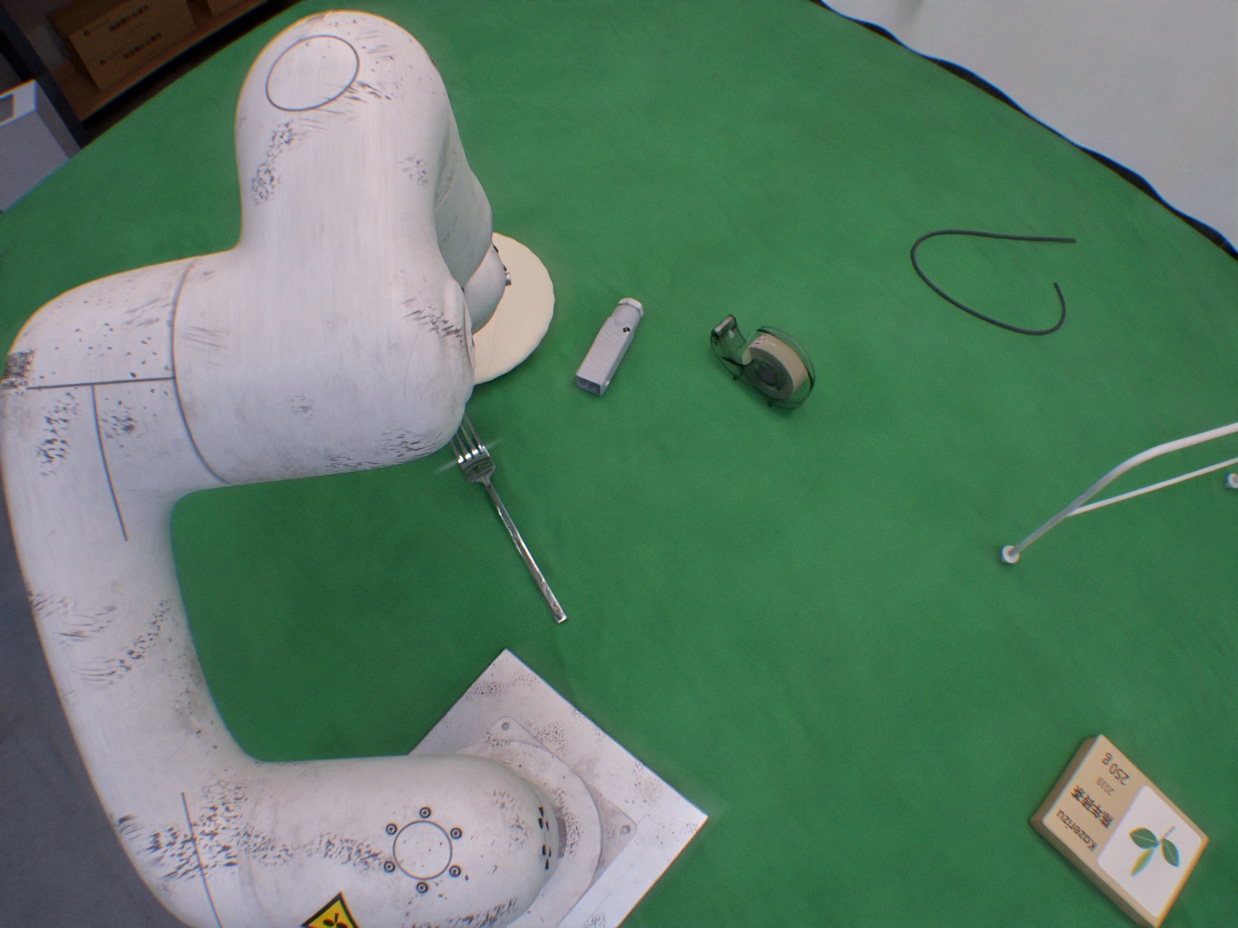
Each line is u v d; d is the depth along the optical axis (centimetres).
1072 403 69.2
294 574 59.9
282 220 20.8
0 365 68.3
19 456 20.3
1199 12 64.7
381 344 21.1
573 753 53.7
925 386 69.3
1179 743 54.8
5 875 118.1
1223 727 55.3
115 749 22.9
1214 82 69.0
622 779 53.0
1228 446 67.8
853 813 53.1
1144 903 46.9
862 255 76.0
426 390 22.2
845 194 79.9
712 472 64.9
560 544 61.8
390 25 23.2
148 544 24.6
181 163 81.1
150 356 20.3
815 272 74.8
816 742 55.4
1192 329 74.3
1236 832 51.2
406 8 94.7
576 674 57.3
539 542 61.8
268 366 20.7
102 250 75.1
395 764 28.6
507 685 55.7
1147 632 59.2
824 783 54.1
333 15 22.5
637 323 69.8
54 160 151.3
